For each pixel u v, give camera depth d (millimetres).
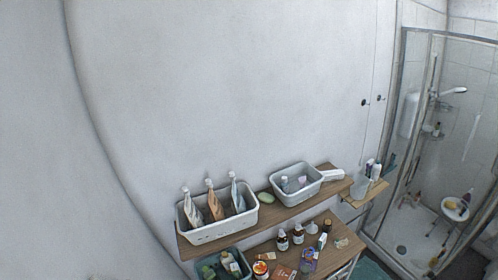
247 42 638
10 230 97
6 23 117
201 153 702
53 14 255
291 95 812
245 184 802
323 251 1028
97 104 452
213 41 581
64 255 185
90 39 380
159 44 498
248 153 810
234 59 639
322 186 926
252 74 693
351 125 1091
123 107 502
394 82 1162
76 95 377
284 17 667
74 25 337
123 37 433
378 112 1193
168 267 681
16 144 149
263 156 856
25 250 109
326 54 823
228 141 743
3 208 97
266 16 633
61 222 213
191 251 613
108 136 500
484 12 1023
